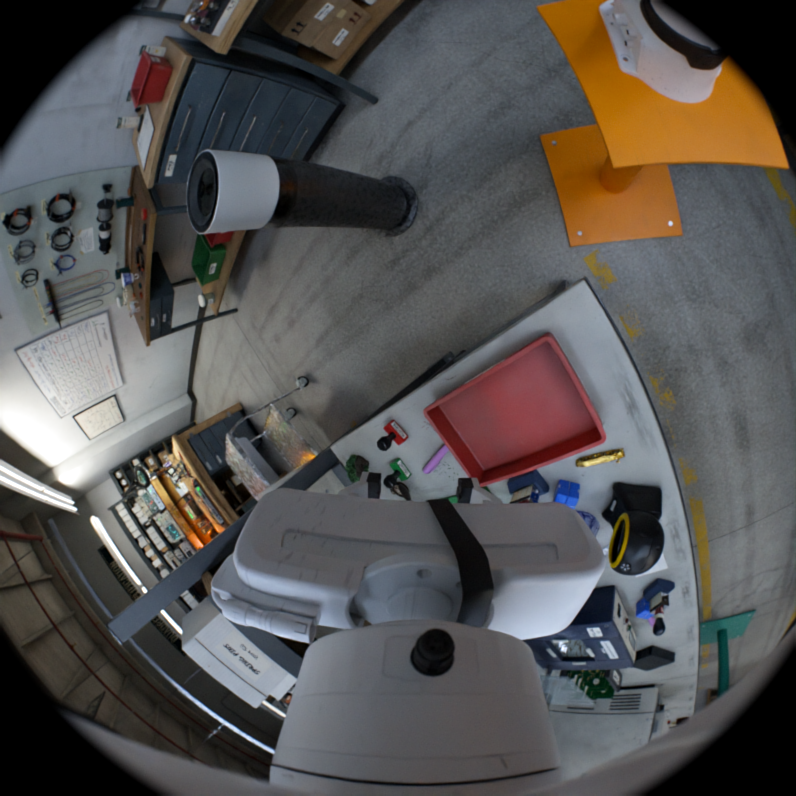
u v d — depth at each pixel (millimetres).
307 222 857
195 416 4524
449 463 572
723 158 159
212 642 284
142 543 2404
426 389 527
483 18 579
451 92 867
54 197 575
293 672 302
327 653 63
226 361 2865
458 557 108
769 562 693
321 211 840
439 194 1142
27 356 1031
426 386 525
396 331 1584
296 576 107
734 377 737
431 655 50
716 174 483
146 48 318
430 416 496
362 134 1156
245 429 2967
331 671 56
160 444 4283
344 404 2066
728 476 850
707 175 511
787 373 543
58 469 2118
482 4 527
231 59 562
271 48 498
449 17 630
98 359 1838
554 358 382
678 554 361
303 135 1082
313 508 155
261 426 2987
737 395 745
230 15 292
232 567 117
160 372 2944
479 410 483
